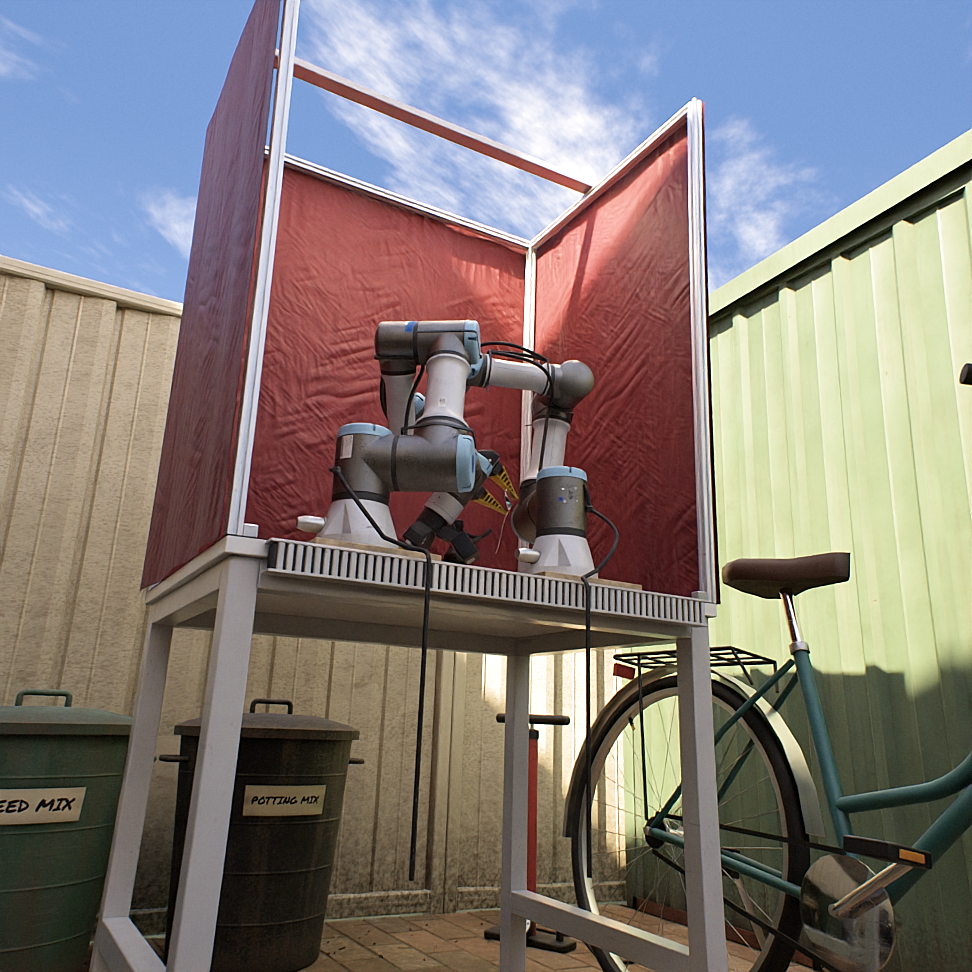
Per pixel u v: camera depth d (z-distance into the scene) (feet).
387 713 9.059
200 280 5.464
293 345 6.257
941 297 7.601
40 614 7.659
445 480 4.245
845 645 7.811
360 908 8.390
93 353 8.361
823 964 4.705
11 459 7.832
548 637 6.026
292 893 6.574
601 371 6.327
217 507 3.839
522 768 6.188
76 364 8.297
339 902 8.306
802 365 8.782
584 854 6.797
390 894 8.563
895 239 8.041
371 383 6.523
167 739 7.938
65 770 5.979
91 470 8.207
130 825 4.921
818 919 4.805
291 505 5.974
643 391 5.856
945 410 7.376
